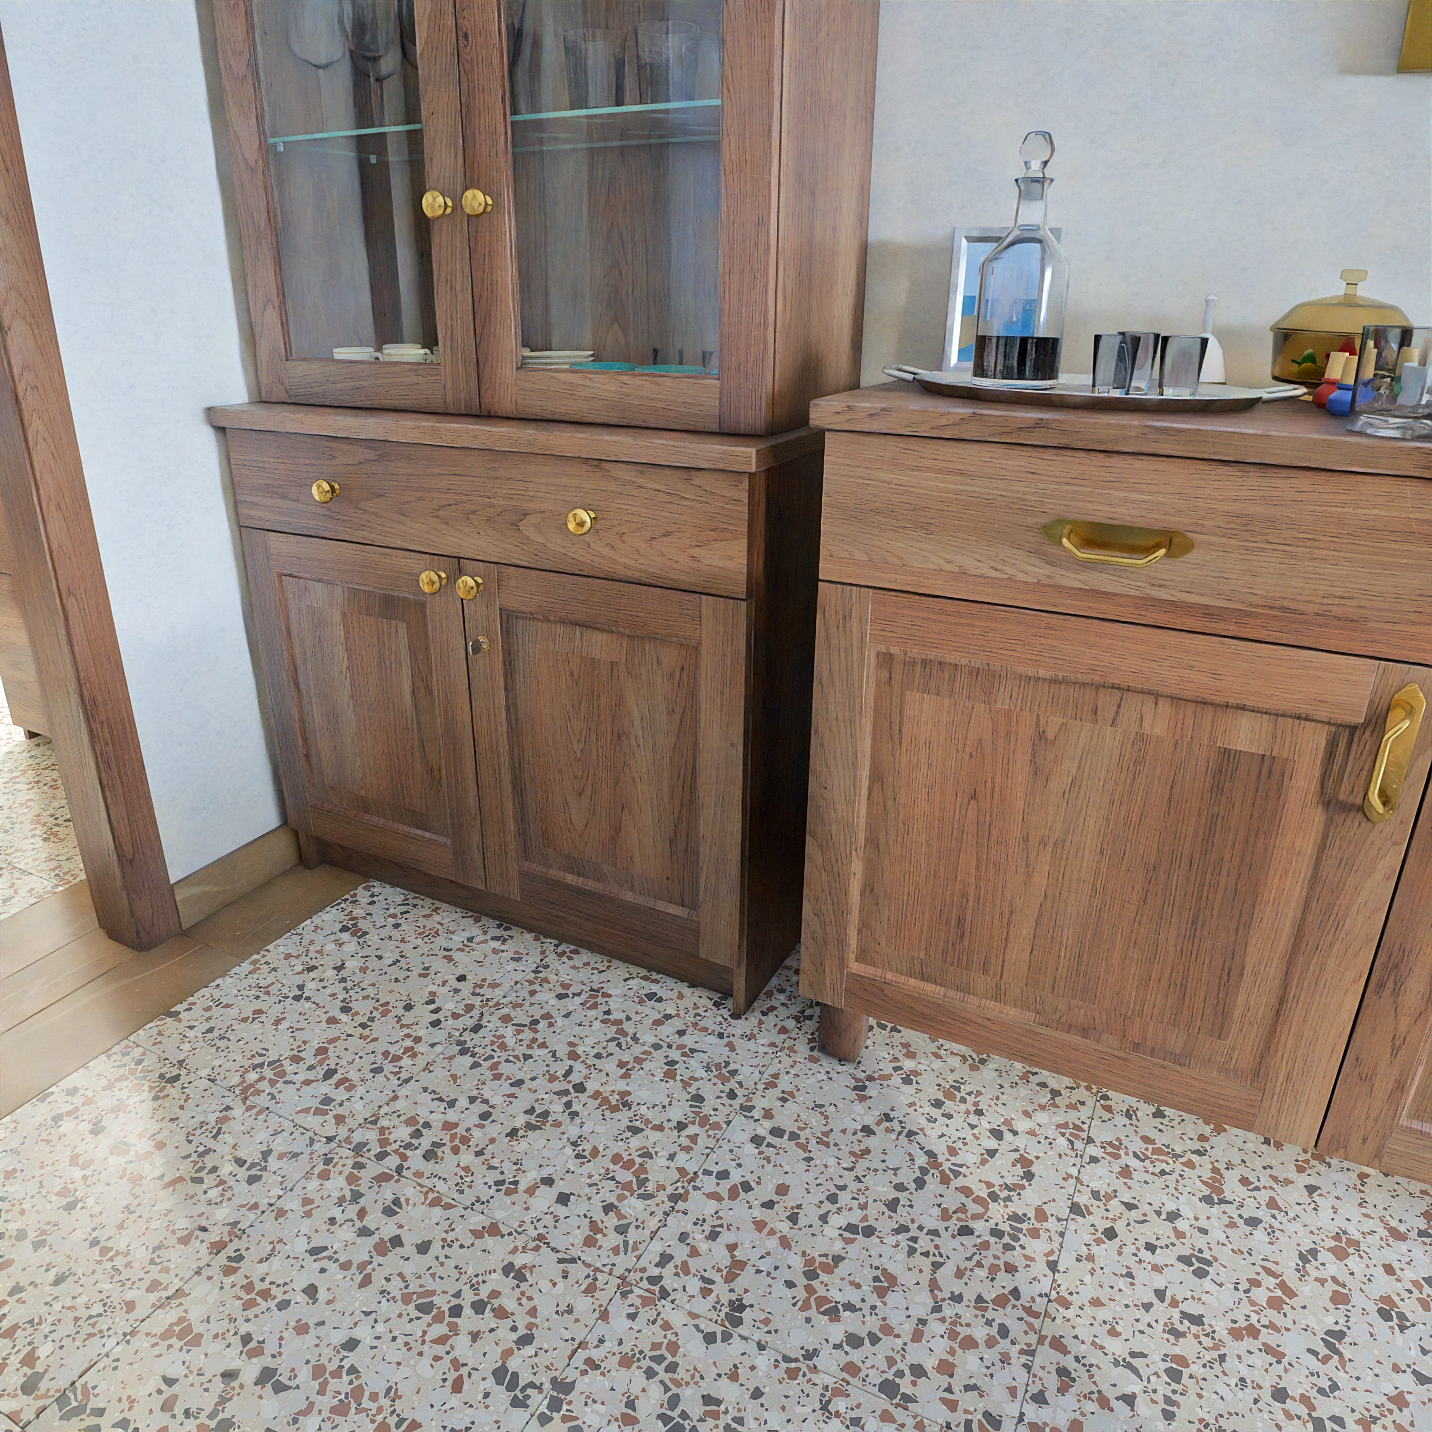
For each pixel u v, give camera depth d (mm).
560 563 1325
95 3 1265
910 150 1338
